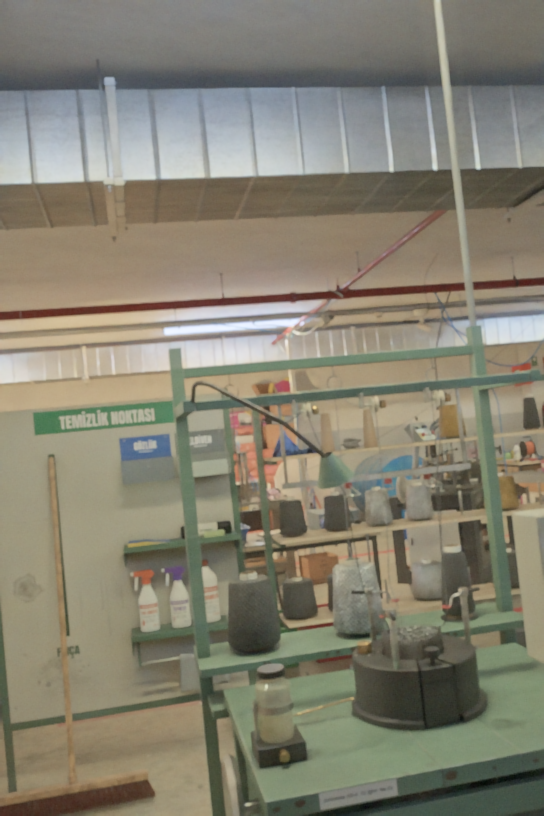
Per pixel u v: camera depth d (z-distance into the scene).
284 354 8.913
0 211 2.699
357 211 3.130
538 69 2.855
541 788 1.162
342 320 8.811
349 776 1.132
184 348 8.699
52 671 3.135
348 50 2.570
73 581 3.171
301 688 1.547
